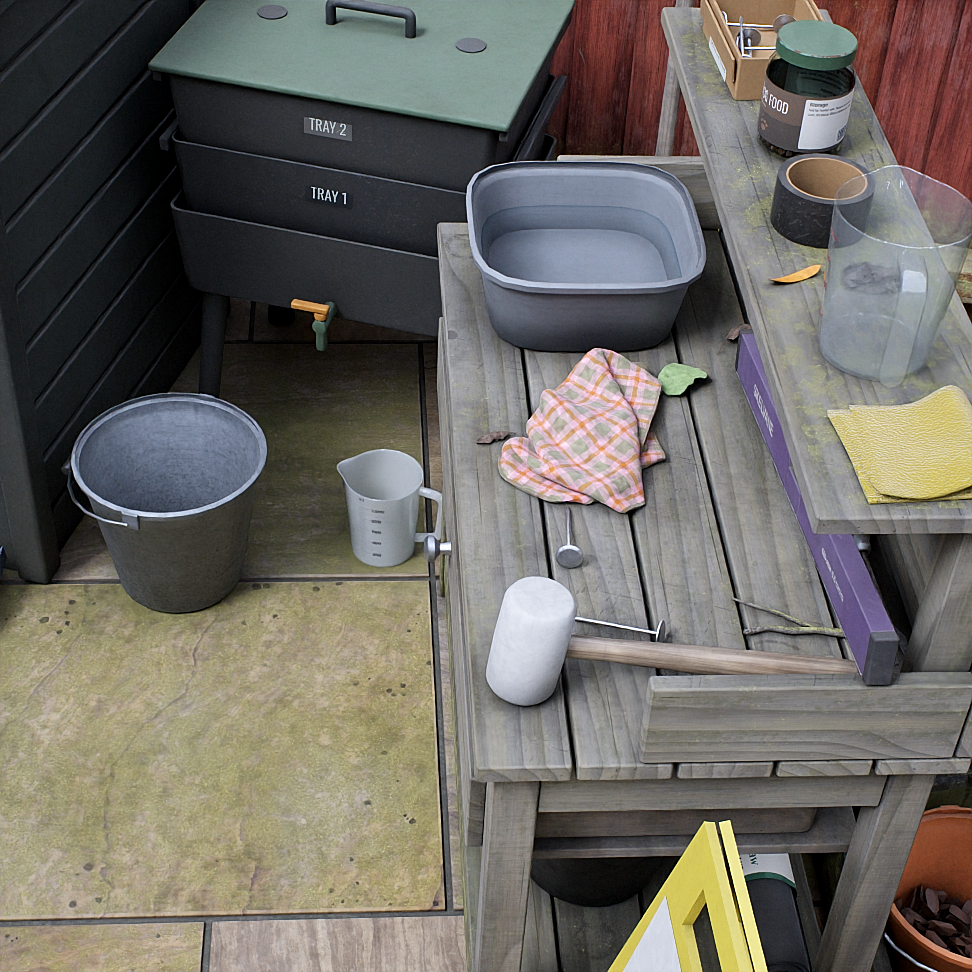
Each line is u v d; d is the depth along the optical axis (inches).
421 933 83.77
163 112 104.87
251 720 93.49
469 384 76.94
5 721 92.69
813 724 59.89
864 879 67.51
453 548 75.26
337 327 121.00
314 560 103.07
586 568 68.31
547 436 72.76
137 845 86.90
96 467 97.85
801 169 66.20
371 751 92.17
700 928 79.08
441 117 90.35
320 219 97.55
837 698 59.05
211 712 93.74
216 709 93.98
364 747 92.35
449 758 92.08
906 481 54.46
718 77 74.86
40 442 95.41
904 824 65.30
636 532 70.17
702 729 59.72
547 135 107.31
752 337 76.97
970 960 75.02
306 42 95.67
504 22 98.56
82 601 99.65
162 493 102.58
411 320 100.08
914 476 54.62
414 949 83.07
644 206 83.93
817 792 63.95
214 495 102.56
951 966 76.23
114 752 91.35
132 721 93.02
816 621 66.63
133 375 108.06
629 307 76.78
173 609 98.76
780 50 67.39
